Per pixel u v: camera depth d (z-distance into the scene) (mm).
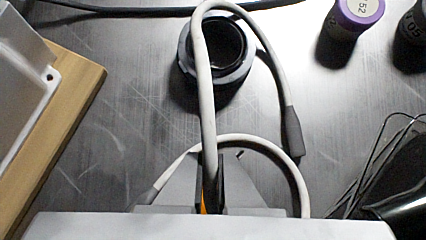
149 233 91
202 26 278
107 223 94
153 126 285
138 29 303
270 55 296
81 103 271
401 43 310
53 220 95
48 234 91
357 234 92
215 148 147
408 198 208
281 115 292
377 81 302
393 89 301
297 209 275
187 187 133
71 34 299
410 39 304
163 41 302
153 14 307
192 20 204
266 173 280
